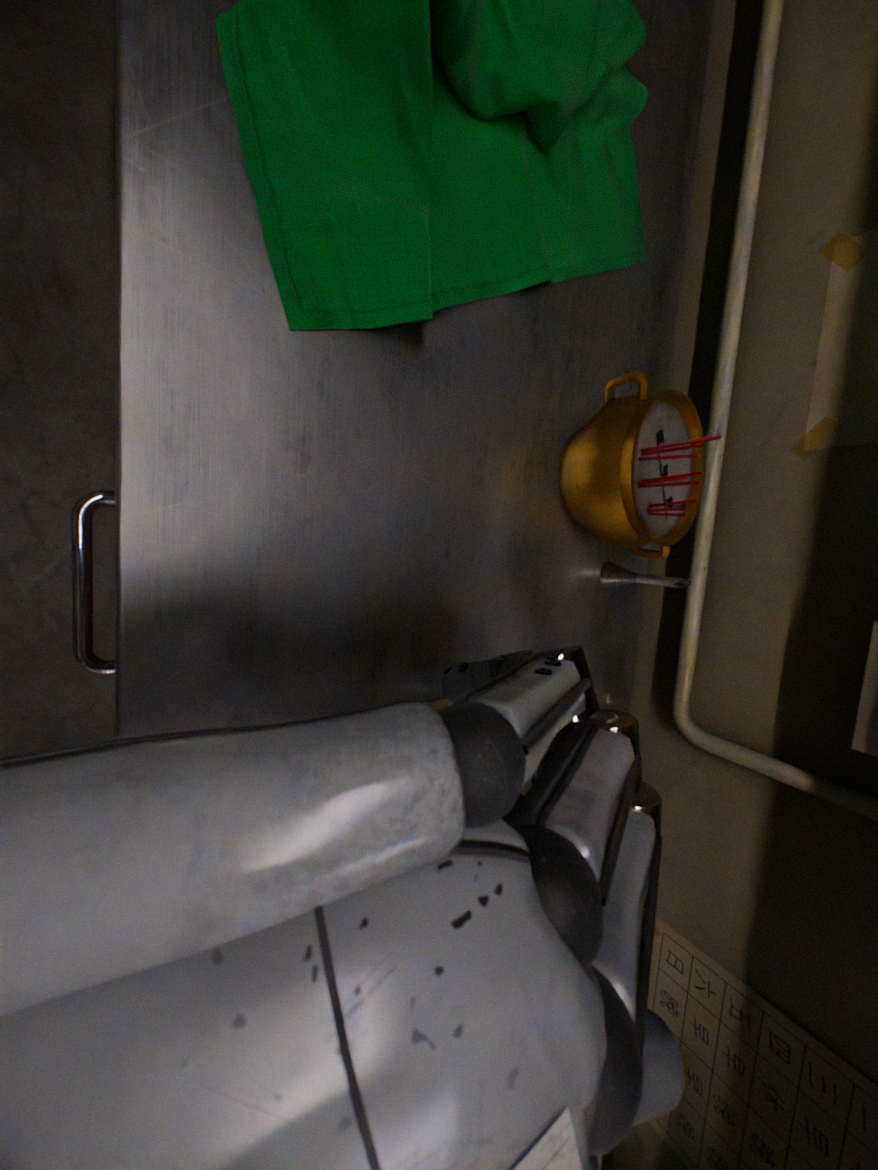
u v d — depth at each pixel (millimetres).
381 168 203
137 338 160
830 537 309
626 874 86
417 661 258
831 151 309
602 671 387
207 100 164
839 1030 303
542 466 305
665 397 273
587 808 71
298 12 169
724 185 366
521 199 250
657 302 369
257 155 174
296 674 213
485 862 51
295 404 197
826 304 309
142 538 168
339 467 213
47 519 758
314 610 214
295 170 183
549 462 309
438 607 263
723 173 367
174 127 159
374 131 196
